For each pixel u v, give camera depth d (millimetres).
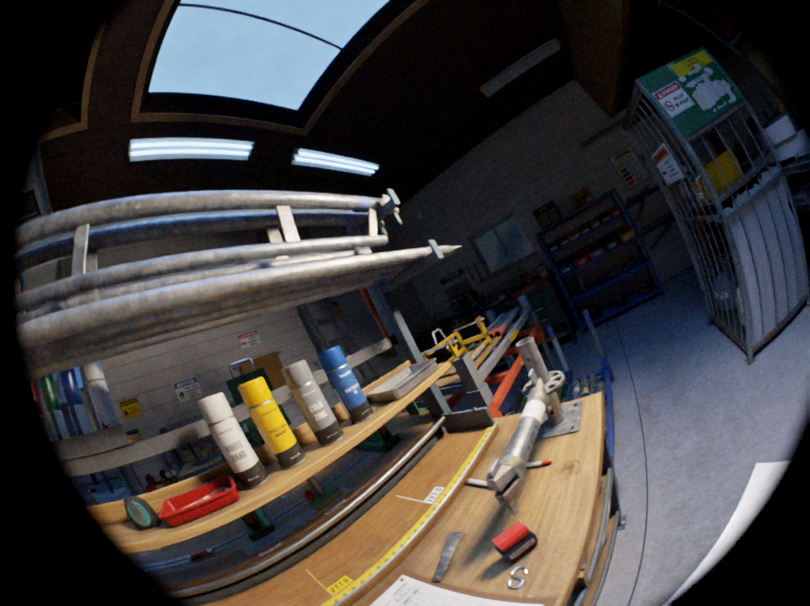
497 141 3568
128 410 923
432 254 779
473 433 720
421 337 4145
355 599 163
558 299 2875
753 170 393
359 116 2203
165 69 691
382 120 2413
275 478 328
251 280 370
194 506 164
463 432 757
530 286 3083
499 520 328
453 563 246
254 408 384
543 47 1854
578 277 2985
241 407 457
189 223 420
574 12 1158
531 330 1983
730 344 768
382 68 1724
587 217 3049
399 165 3444
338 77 1641
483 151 3731
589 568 195
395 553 287
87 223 154
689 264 2212
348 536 370
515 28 1584
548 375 583
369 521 424
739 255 582
